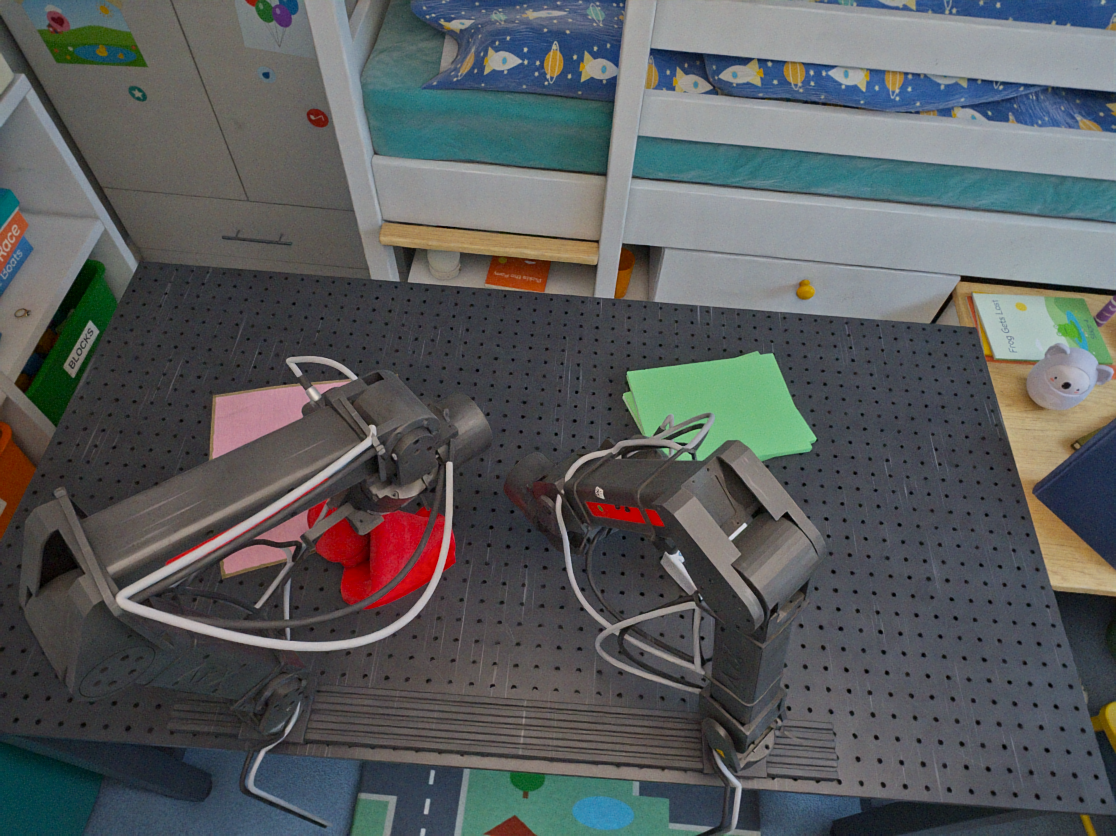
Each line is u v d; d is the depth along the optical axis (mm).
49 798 1332
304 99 1732
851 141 1187
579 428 1100
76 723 858
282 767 1546
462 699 872
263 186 1957
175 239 2146
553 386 1137
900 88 1117
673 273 1458
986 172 1232
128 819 1484
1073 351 1220
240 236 2115
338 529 871
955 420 1139
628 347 1183
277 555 974
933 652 949
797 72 1112
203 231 2110
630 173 1243
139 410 1080
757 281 1457
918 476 1084
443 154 1302
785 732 798
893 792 860
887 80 1112
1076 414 1295
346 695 872
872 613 972
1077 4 1074
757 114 1161
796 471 1079
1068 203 1272
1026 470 1230
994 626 970
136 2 1572
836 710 905
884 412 1141
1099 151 1166
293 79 1692
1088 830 1424
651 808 1533
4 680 879
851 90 1118
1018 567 1019
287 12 1563
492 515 1020
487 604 954
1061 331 1370
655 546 918
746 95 1157
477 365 1151
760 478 573
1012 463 1103
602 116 1208
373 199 1350
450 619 942
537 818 1514
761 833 1524
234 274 1224
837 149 1201
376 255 1466
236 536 541
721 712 737
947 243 1341
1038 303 1404
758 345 1198
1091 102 1171
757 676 649
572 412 1114
